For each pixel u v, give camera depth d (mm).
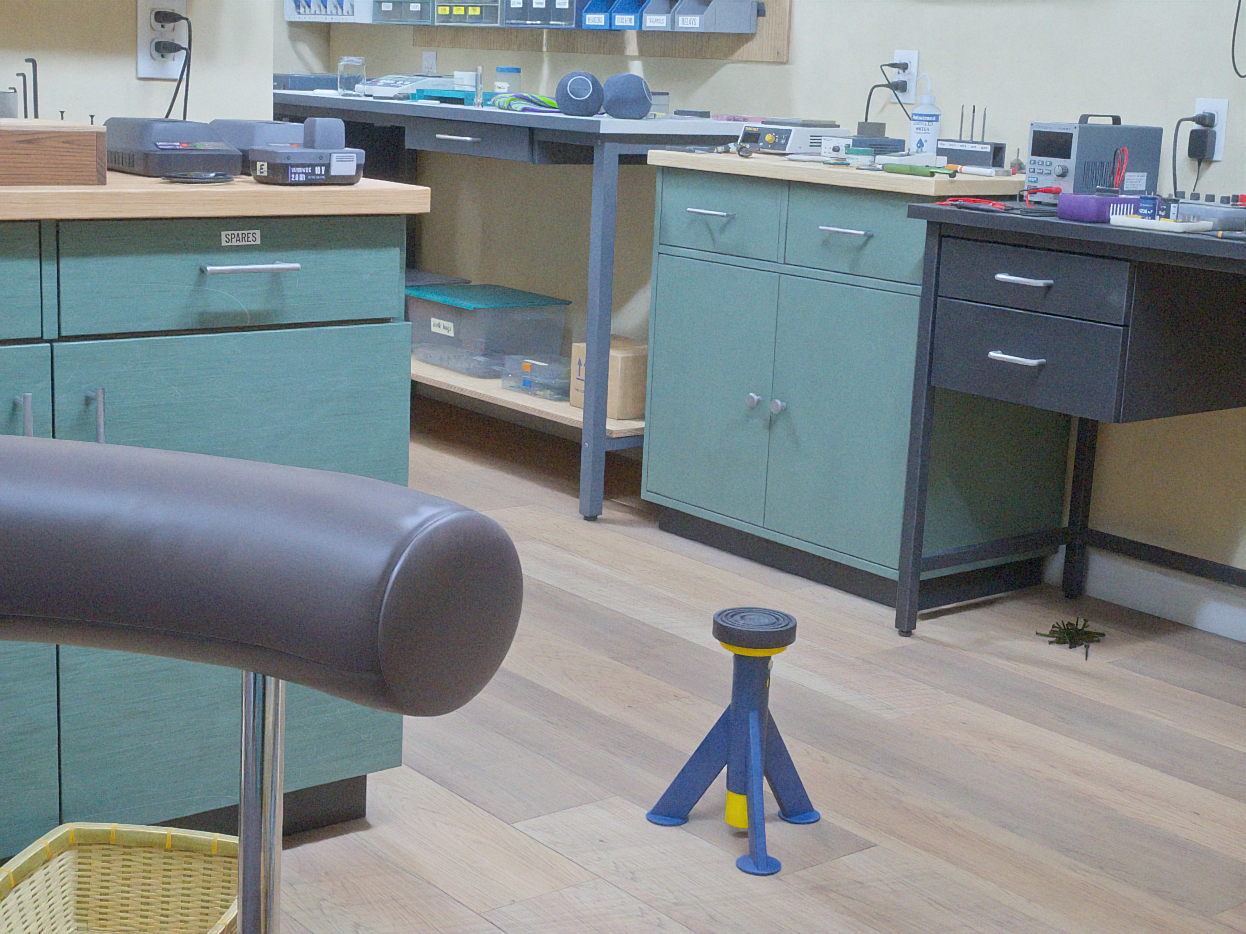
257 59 2596
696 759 2558
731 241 3881
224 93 2575
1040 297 3162
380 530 978
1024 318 3193
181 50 2466
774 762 2564
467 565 987
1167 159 3603
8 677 2115
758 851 2438
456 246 5514
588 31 4919
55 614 1048
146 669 2223
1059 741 2975
